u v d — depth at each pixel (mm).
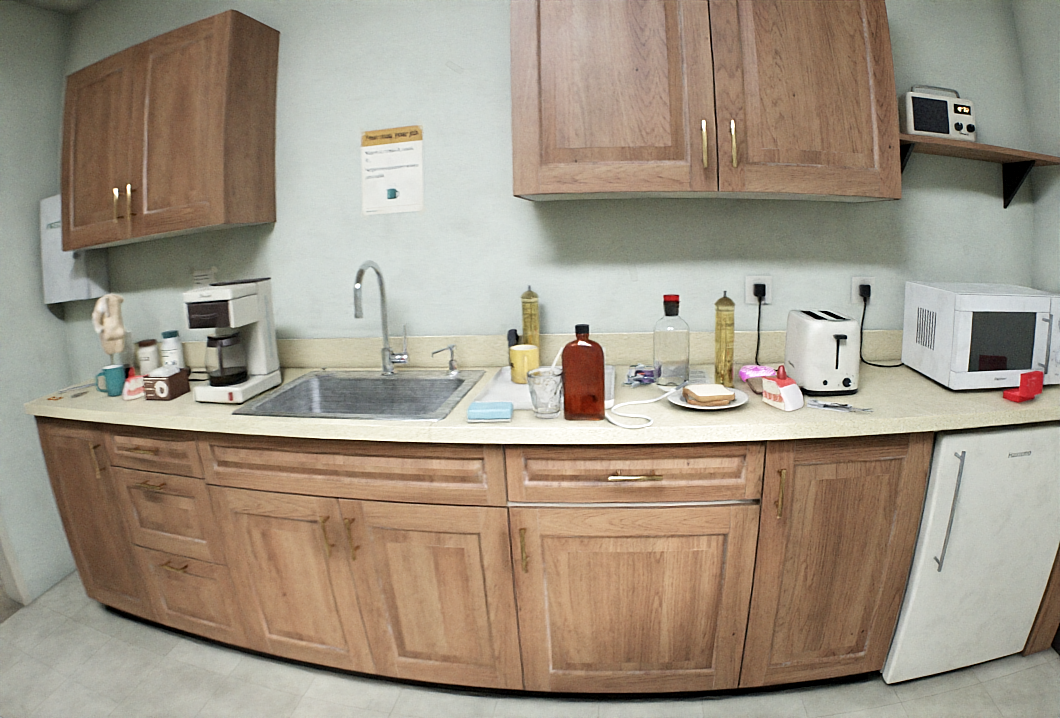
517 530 1427
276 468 1452
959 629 1408
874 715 1384
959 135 1550
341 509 1453
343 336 1972
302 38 1781
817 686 1563
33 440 1823
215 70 1506
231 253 1944
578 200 1840
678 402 1431
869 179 1460
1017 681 1337
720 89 1446
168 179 1582
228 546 1514
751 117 1460
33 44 1586
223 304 1468
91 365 2088
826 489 1360
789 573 1414
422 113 1815
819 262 1825
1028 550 1348
